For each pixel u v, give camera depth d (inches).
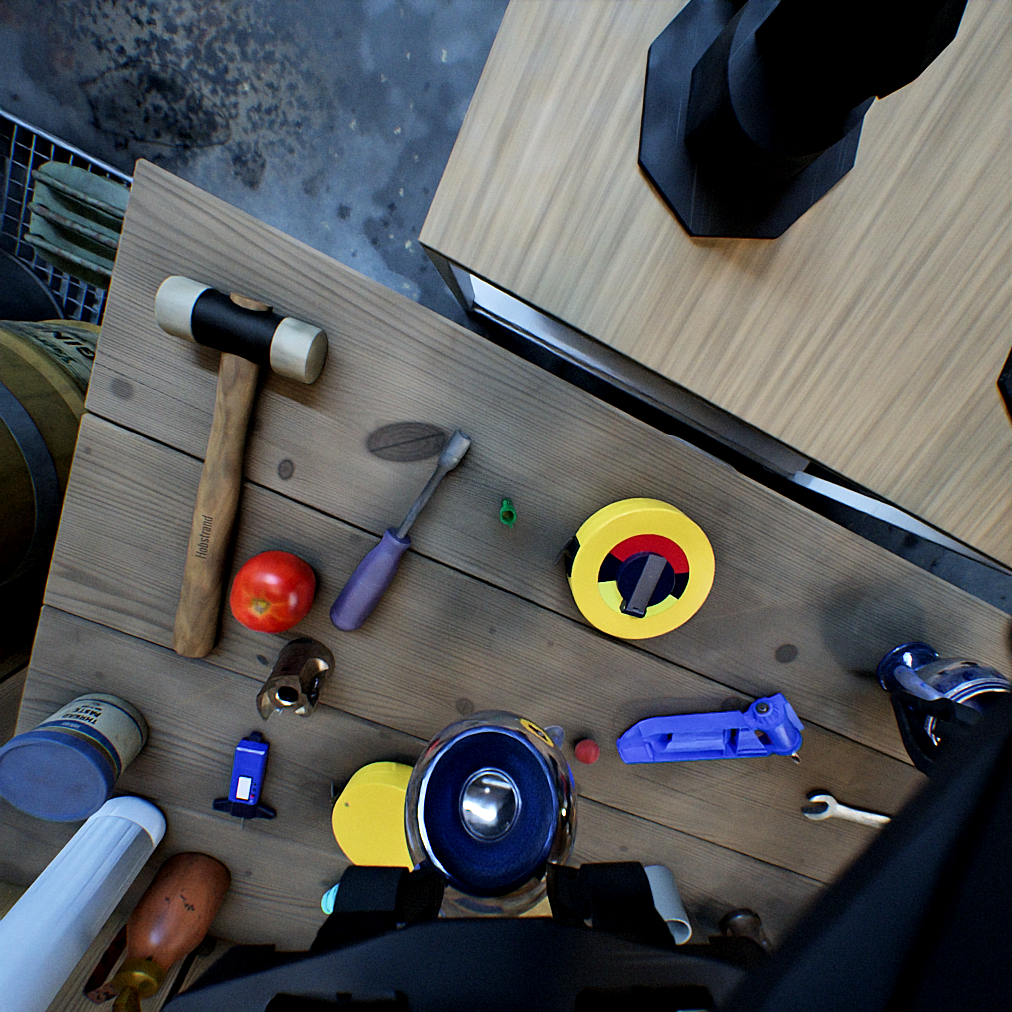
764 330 18.94
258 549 15.38
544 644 16.90
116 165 40.04
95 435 14.05
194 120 39.22
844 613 16.89
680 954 4.20
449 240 17.56
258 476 14.60
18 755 14.76
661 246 17.85
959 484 21.34
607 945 4.21
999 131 17.02
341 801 17.46
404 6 37.31
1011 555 22.60
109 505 14.74
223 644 16.47
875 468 20.97
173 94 38.62
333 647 16.65
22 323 26.24
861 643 17.33
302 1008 4.45
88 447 14.15
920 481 21.24
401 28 37.74
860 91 12.52
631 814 19.86
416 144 40.25
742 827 20.16
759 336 19.01
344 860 20.03
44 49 37.44
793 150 14.24
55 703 17.02
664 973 4.14
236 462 13.54
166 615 16.04
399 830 17.26
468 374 13.83
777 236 17.55
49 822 18.81
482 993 4.07
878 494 21.39
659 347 19.02
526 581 16.07
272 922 21.11
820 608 16.79
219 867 19.59
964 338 19.30
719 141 15.15
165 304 11.57
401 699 17.46
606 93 16.28
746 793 19.54
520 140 16.63
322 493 14.84
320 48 37.98
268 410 13.98
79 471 14.37
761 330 18.94
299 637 16.48
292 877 20.24
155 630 16.21
